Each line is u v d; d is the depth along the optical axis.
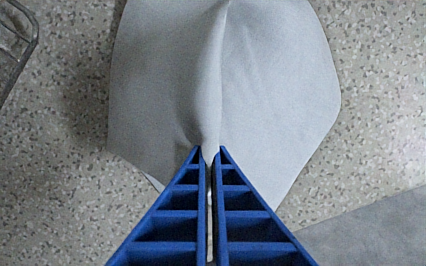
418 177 0.181
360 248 1.119
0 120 0.180
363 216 1.101
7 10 0.171
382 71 0.173
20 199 0.188
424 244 1.113
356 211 1.098
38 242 0.192
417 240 1.111
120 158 0.183
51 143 0.182
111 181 0.185
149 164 0.147
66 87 0.177
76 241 0.191
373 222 1.104
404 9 0.167
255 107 0.126
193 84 0.097
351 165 0.181
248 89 0.121
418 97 0.174
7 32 0.173
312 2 0.168
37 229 0.190
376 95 0.175
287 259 0.070
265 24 0.107
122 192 0.186
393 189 0.183
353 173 0.182
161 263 0.070
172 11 0.150
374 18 0.168
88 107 0.178
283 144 0.149
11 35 0.173
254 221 0.076
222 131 0.126
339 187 0.183
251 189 0.083
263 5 0.101
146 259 0.069
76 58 0.174
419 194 1.085
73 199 0.187
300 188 0.184
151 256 0.068
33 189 0.186
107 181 0.185
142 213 0.188
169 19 0.147
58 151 0.183
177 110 0.104
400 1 0.167
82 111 0.179
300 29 0.112
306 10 0.119
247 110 0.125
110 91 0.170
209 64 0.093
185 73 0.099
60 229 0.190
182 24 0.136
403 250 1.118
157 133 0.130
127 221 0.189
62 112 0.179
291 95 0.135
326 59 0.144
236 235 0.081
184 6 0.151
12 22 0.172
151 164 0.145
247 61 0.116
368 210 1.097
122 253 0.065
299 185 0.183
